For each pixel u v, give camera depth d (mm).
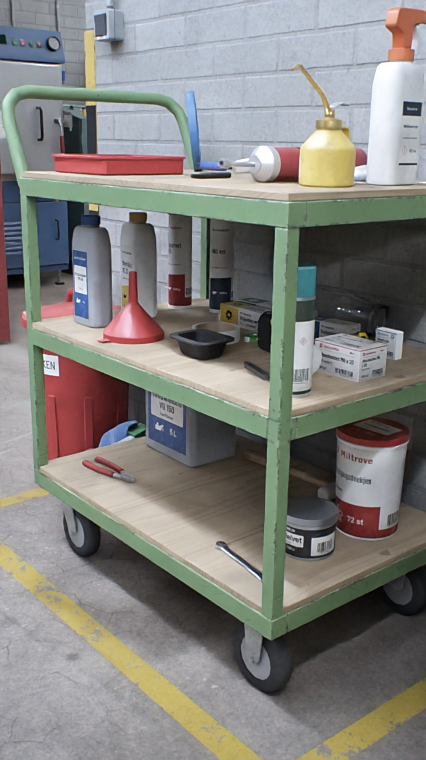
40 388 1783
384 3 1550
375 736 1301
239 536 1518
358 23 1604
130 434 2065
